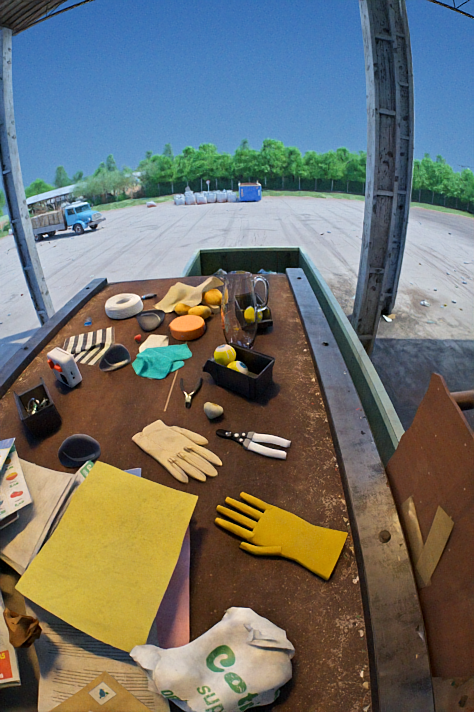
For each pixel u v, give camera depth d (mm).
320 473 585
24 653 235
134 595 311
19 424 720
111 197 47758
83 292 1474
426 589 300
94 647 257
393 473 507
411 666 205
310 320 1075
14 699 149
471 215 35679
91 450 629
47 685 183
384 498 477
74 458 613
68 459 611
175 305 1222
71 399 816
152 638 283
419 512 386
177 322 1096
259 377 757
